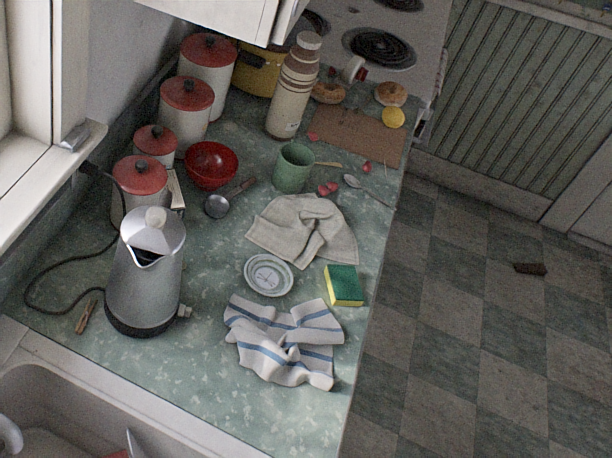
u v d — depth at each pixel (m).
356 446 1.867
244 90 1.595
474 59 2.411
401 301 2.291
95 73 1.126
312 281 1.197
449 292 2.350
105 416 1.000
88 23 0.976
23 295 1.094
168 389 0.999
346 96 1.676
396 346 2.144
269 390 1.019
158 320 1.036
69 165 1.032
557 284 2.448
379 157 1.495
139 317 1.019
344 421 0.995
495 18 2.287
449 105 2.566
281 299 1.156
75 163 1.041
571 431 1.991
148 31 1.308
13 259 1.053
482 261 2.489
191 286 1.153
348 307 1.162
